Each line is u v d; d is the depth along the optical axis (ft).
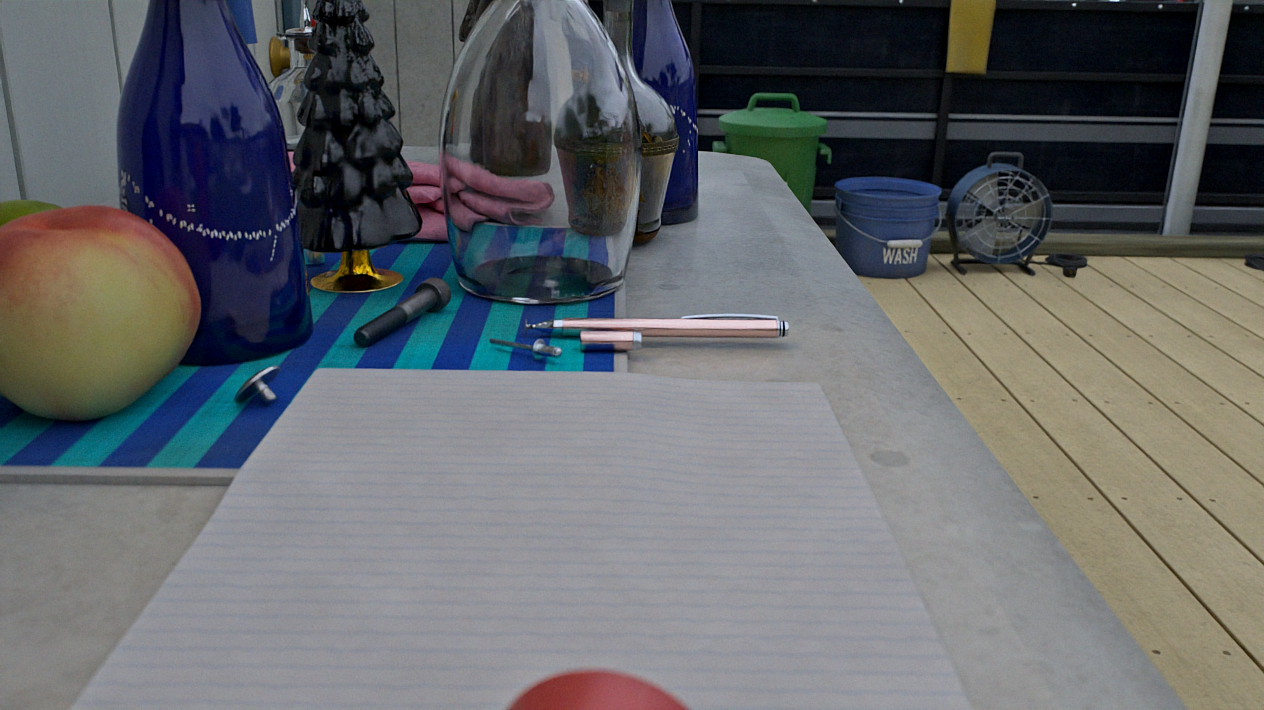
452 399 1.462
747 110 9.244
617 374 1.561
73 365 1.279
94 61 3.249
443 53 5.992
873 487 1.267
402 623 0.986
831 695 0.900
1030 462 5.914
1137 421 6.483
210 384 1.502
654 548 1.121
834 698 0.897
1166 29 11.949
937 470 1.325
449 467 1.265
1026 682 0.925
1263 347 7.817
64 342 1.267
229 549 1.104
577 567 1.083
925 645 0.969
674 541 1.136
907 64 12.043
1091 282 9.371
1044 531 1.226
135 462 1.267
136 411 1.408
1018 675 0.934
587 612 1.009
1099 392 6.919
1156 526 5.255
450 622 0.989
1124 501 5.498
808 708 0.884
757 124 8.906
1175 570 4.876
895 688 0.911
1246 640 4.368
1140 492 5.596
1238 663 4.221
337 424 1.376
